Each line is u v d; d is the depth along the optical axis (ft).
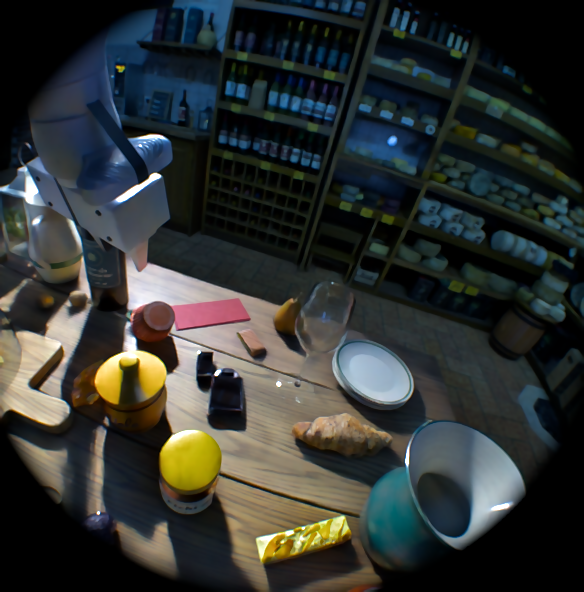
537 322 6.128
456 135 5.996
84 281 1.937
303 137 7.347
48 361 1.276
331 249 8.224
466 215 6.655
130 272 2.167
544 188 6.830
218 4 6.302
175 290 2.118
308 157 7.073
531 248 6.407
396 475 1.031
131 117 7.610
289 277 7.749
